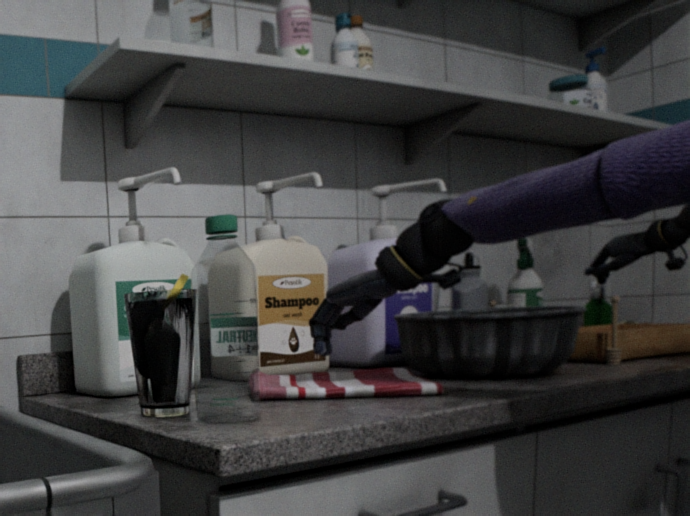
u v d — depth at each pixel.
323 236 1.289
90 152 1.093
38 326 1.091
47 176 1.070
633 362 0.968
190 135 1.158
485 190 0.683
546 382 0.817
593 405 0.773
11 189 1.051
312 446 0.606
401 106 1.197
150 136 1.130
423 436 0.660
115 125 1.105
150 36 1.112
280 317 1.048
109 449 0.549
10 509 0.434
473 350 0.866
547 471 0.783
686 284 1.500
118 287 0.941
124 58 0.916
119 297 0.943
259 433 0.617
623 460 0.850
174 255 0.982
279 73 1.004
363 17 1.277
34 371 1.071
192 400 0.884
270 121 1.217
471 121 1.311
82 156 1.089
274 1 1.196
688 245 1.485
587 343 0.994
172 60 0.933
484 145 1.439
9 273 1.064
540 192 0.617
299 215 1.262
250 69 0.982
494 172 1.459
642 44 1.512
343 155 1.289
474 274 1.078
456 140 1.404
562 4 1.446
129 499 0.471
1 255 1.056
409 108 1.211
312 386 0.867
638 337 0.994
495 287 1.495
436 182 1.060
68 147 1.078
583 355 1.002
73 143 1.081
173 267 0.978
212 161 1.180
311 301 1.066
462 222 0.707
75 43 1.065
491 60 1.426
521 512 0.771
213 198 1.188
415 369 0.991
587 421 0.807
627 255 1.154
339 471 0.658
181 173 1.159
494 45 1.426
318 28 1.239
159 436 0.666
